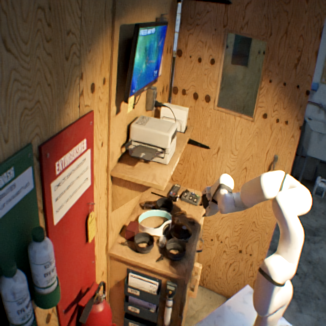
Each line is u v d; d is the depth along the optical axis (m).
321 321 2.423
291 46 1.668
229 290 2.490
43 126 0.726
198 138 2.135
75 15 0.753
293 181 1.075
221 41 1.833
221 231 2.322
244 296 1.429
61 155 0.822
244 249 2.291
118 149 1.280
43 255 0.697
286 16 1.618
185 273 1.363
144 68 1.198
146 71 1.238
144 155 1.250
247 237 2.244
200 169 2.214
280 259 0.992
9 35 0.529
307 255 3.153
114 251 1.406
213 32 1.833
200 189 2.272
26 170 0.673
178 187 1.927
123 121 1.274
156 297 1.403
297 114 1.793
